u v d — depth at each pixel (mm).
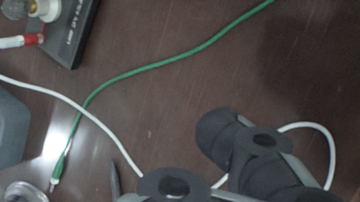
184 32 394
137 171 477
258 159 136
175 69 412
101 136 502
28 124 580
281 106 355
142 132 461
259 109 369
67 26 464
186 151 432
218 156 152
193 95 408
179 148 436
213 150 154
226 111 158
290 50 336
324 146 340
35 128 575
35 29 498
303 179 126
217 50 378
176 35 400
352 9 295
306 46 327
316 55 324
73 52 470
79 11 447
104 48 461
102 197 530
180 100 419
